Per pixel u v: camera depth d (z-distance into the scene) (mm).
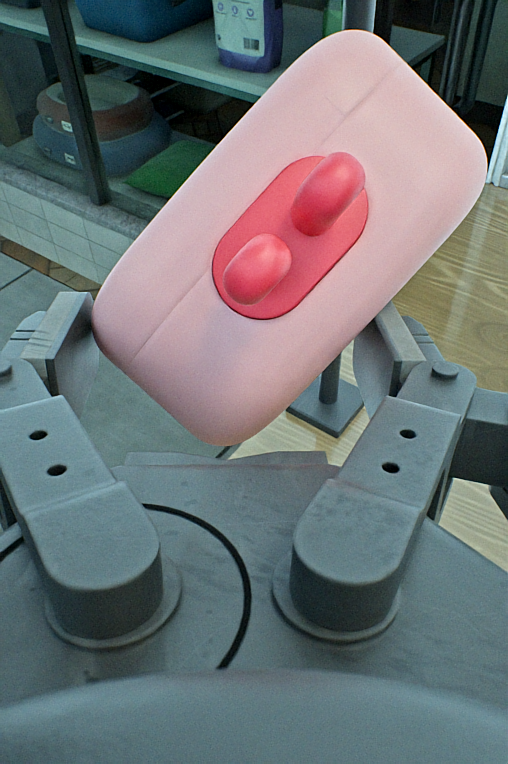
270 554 77
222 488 87
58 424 89
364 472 82
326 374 558
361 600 64
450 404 107
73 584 61
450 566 76
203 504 84
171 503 84
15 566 73
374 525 70
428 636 67
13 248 2256
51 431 87
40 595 70
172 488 87
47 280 2124
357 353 158
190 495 86
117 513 70
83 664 63
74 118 1698
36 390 106
